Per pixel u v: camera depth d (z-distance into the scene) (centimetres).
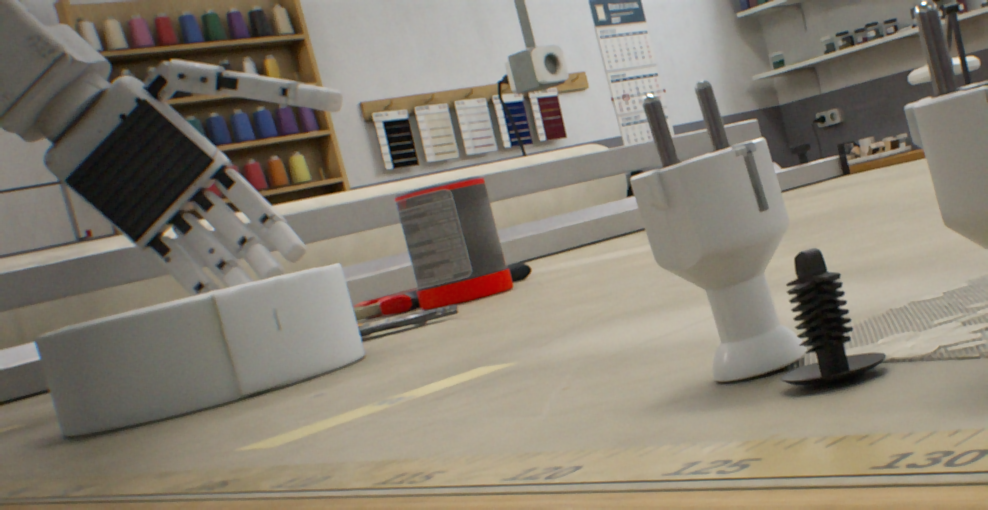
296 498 33.4
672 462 26.5
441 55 504.3
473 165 509.8
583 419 34.6
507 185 182.9
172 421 62.6
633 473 26.3
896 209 92.8
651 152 204.3
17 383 122.0
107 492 42.5
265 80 85.2
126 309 172.7
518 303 89.0
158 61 422.1
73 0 405.3
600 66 564.6
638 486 25.2
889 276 51.2
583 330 59.0
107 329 64.1
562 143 544.2
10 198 385.9
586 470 27.7
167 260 85.9
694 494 23.5
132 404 64.5
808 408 28.8
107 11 411.9
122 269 143.1
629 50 577.8
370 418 45.6
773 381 33.4
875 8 603.0
